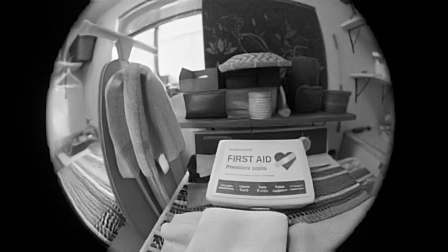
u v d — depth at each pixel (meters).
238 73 0.483
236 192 0.255
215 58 0.666
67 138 0.657
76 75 0.766
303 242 0.122
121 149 0.232
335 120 0.394
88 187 0.265
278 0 0.506
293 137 0.483
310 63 0.428
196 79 0.488
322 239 0.111
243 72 0.479
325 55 0.551
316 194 0.264
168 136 0.343
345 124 0.642
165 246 0.157
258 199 0.234
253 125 0.451
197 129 0.798
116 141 0.225
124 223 0.225
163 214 0.264
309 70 0.437
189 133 0.819
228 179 0.286
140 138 0.241
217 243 0.143
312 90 0.430
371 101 0.538
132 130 0.239
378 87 0.481
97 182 0.315
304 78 0.455
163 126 0.328
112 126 0.225
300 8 0.493
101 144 0.228
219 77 0.540
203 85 0.491
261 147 0.344
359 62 0.498
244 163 0.314
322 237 0.116
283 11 0.525
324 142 0.455
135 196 0.300
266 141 0.360
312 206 0.229
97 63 0.803
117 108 0.248
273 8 0.531
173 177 0.595
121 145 0.237
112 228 0.171
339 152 0.684
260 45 0.611
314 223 0.166
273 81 0.473
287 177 0.255
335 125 0.660
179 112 0.792
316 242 0.112
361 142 0.451
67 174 0.265
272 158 0.308
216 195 0.257
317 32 0.520
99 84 0.225
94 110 0.946
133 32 0.697
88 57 0.693
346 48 0.504
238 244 0.145
